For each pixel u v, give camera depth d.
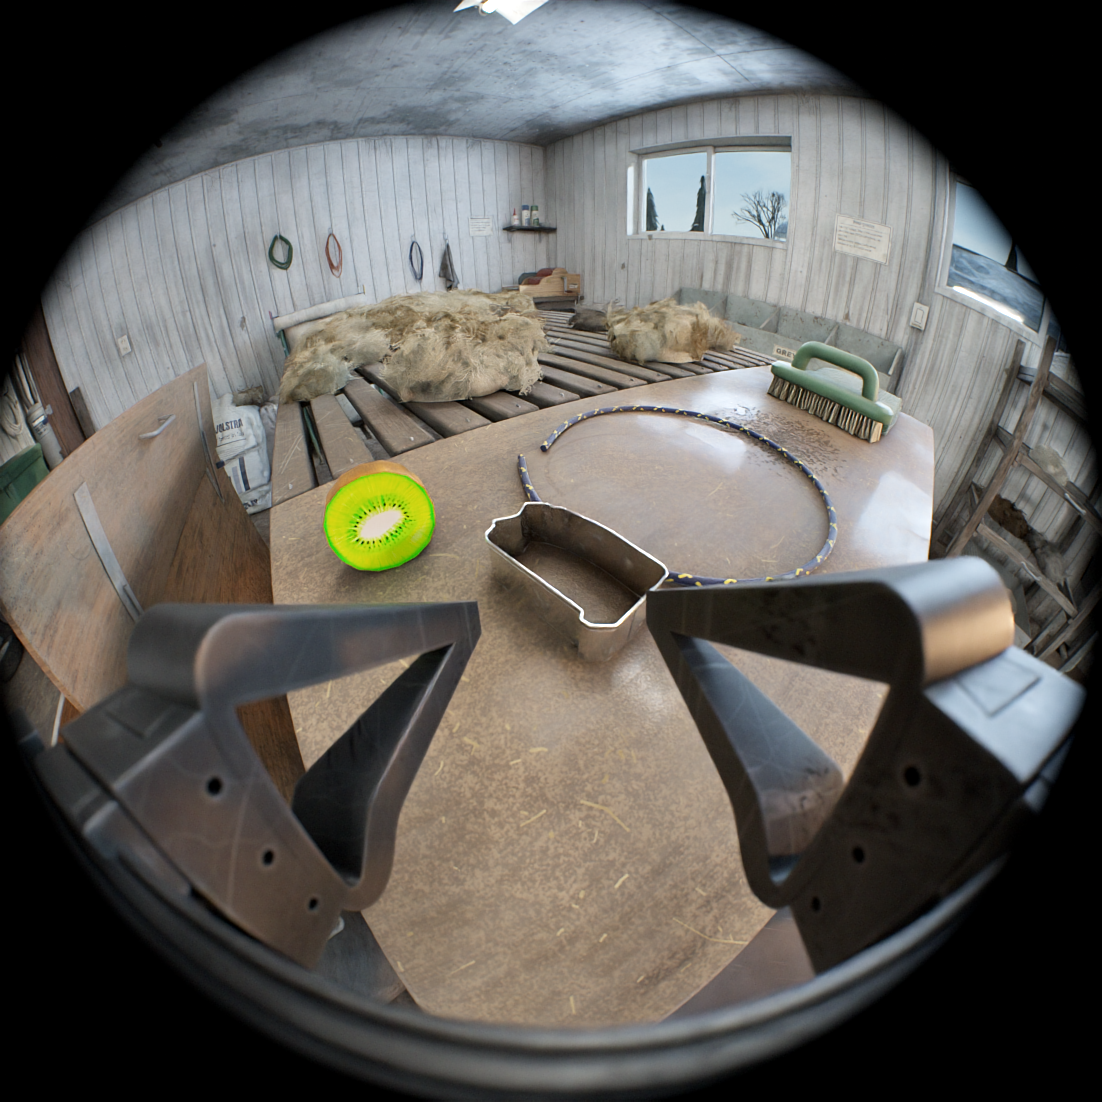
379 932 0.062
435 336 0.333
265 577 1.153
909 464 0.279
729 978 0.234
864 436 0.313
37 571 0.125
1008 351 0.532
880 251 0.834
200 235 1.056
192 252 1.090
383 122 1.111
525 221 2.203
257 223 1.259
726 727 0.052
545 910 0.071
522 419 0.320
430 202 1.827
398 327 0.799
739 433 0.300
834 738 0.100
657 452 0.266
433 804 0.096
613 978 0.053
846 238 0.932
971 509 0.808
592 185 1.848
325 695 0.124
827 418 0.348
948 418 0.944
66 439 0.925
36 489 0.126
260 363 1.846
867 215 0.773
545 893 0.075
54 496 0.158
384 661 0.054
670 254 1.781
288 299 1.720
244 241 1.283
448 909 0.071
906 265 0.771
